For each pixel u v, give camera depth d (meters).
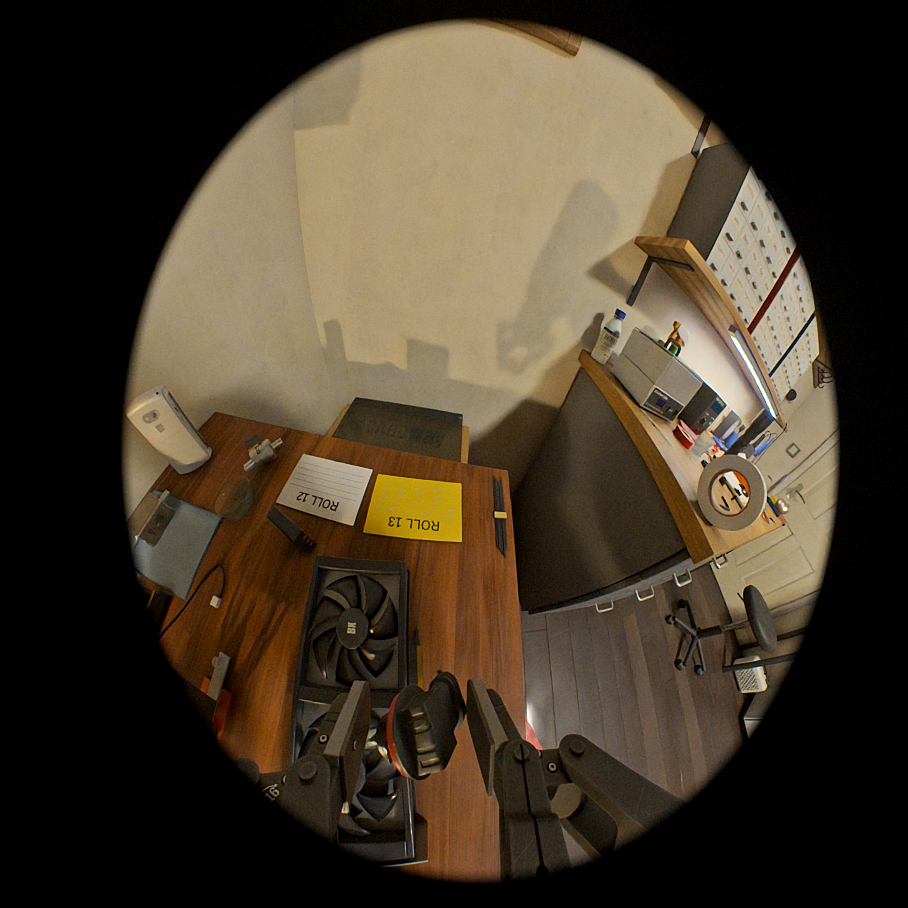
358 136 0.208
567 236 0.372
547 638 0.747
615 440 0.425
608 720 0.519
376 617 0.137
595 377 0.502
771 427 0.712
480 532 0.243
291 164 0.196
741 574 0.878
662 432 0.356
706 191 0.174
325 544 0.179
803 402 0.512
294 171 0.212
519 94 0.175
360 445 0.273
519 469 0.997
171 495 0.112
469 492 0.275
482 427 0.812
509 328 0.549
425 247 0.400
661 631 0.800
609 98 0.149
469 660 0.153
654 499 0.298
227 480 0.166
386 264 0.417
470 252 0.413
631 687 0.610
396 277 0.443
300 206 0.273
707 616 0.870
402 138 0.229
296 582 0.145
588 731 0.494
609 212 0.316
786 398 0.453
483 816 0.067
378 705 0.091
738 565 0.926
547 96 0.172
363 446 0.274
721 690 0.520
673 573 0.355
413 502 0.241
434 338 0.568
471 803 0.074
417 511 0.236
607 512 0.419
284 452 0.224
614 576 0.357
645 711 0.528
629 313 0.479
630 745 0.436
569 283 0.451
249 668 0.082
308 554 0.166
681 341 0.425
